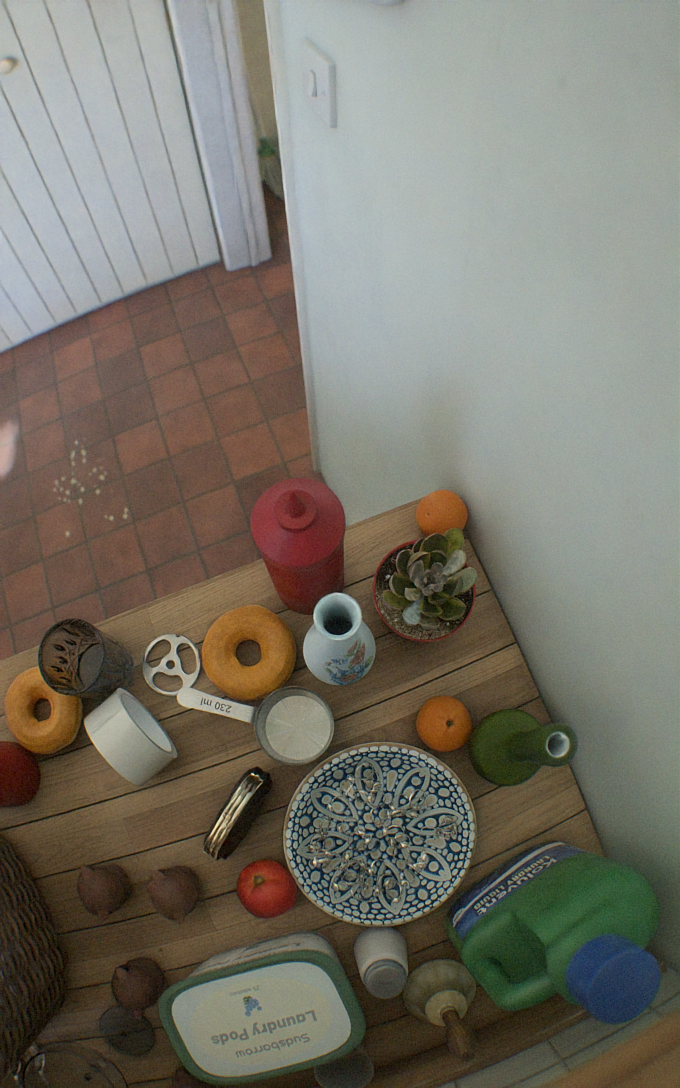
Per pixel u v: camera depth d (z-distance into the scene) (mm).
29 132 1214
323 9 414
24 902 512
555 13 199
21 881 533
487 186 347
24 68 1034
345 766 583
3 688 640
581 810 575
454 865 540
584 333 325
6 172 1293
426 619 562
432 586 556
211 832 509
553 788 584
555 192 285
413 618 551
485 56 268
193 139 1473
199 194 1679
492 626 648
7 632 1595
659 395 281
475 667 634
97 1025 500
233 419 1797
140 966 493
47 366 1913
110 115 1282
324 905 527
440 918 543
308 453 1748
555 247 312
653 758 409
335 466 1442
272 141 2046
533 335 384
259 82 1757
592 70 204
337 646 488
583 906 363
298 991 431
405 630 575
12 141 1213
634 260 252
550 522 472
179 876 515
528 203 315
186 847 578
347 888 542
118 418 1819
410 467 821
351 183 579
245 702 630
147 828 585
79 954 532
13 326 1836
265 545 488
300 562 485
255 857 573
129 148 1412
